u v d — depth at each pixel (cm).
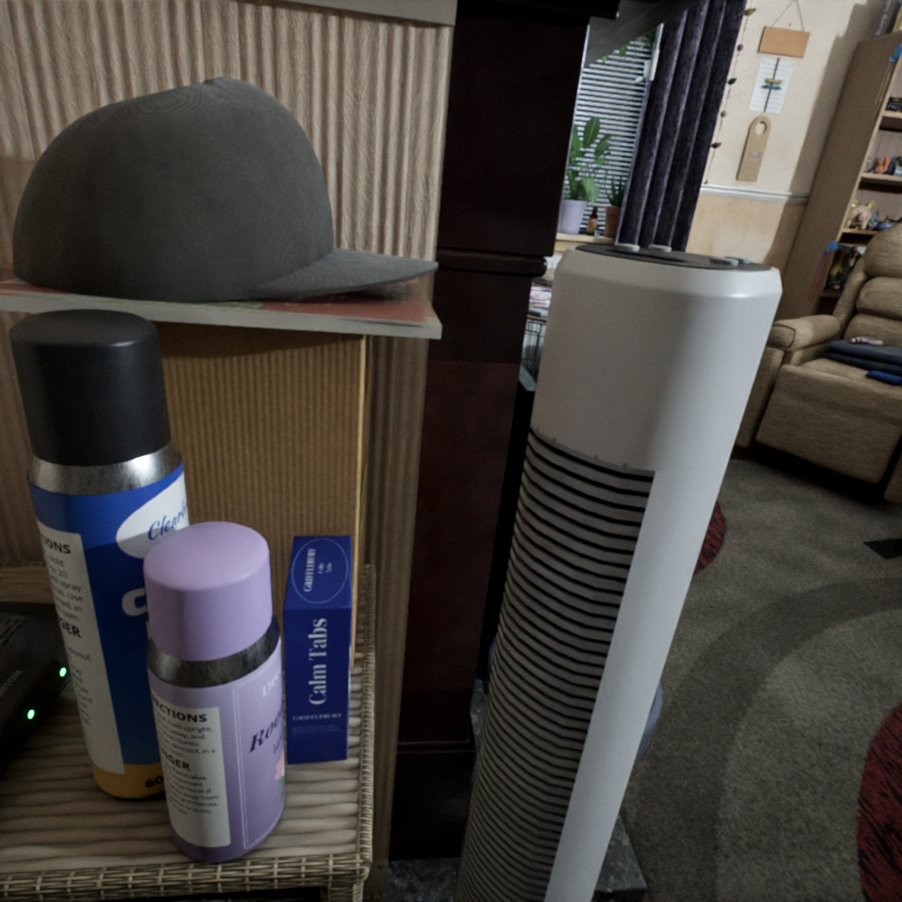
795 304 311.5
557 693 45.0
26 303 27.8
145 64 39.9
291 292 31.4
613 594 40.6
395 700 66.6
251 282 30.6
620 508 40.9
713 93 271.5
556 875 53.1
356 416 34.8
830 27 276.9
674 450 36.1
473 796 58.1
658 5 49.9
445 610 73.0
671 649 148.2
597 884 91.2
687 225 292.3
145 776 32.2
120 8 38.6
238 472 35.7
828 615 167.6
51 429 24.1
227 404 33.9
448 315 57.9
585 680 43.7
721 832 105.4
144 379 25.2
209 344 32.4
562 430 38.8
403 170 44.3
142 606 28.2
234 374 33.2
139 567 27.3
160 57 39.9
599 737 46.2
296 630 31.6
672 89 271.4
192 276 29.0
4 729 32.9
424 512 66.9
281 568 38.8
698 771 116.5
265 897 33.2
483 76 49.7
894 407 218.0
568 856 52.2
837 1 272.8
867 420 224.9
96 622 27.7
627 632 41.9
